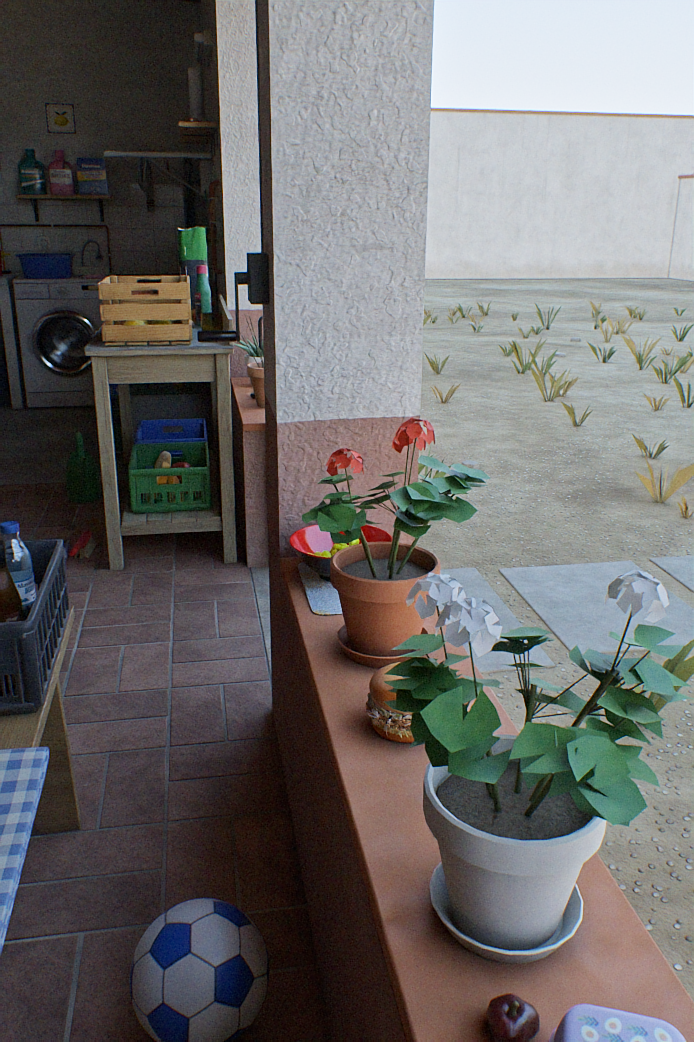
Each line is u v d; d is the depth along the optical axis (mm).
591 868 980
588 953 867
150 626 2788
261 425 3093
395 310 1741
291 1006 1449
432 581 828
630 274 19462
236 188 3708
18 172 5946
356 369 1766
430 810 841
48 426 5422
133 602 2960
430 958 860
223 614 2876
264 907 1657
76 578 3153
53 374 5838
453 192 18222
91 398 5934
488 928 852
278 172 1620
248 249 3797
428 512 1303
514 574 3225
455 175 18118
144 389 4331
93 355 2950
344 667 1415
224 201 3716
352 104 1604
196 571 3223
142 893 1689
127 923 1617
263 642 2693
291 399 1763
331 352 1746
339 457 1297
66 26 5718
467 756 762
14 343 5741
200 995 1272
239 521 3738
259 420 3129
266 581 3138
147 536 3572
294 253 1672
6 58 5718
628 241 19210
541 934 856
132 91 5906
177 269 6327
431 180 18067
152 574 3193
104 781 2026
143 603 2953
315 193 1643
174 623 2810
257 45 1650
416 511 1258
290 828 1871
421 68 1604
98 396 3013
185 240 3569
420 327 1761
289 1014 1435
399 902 930
